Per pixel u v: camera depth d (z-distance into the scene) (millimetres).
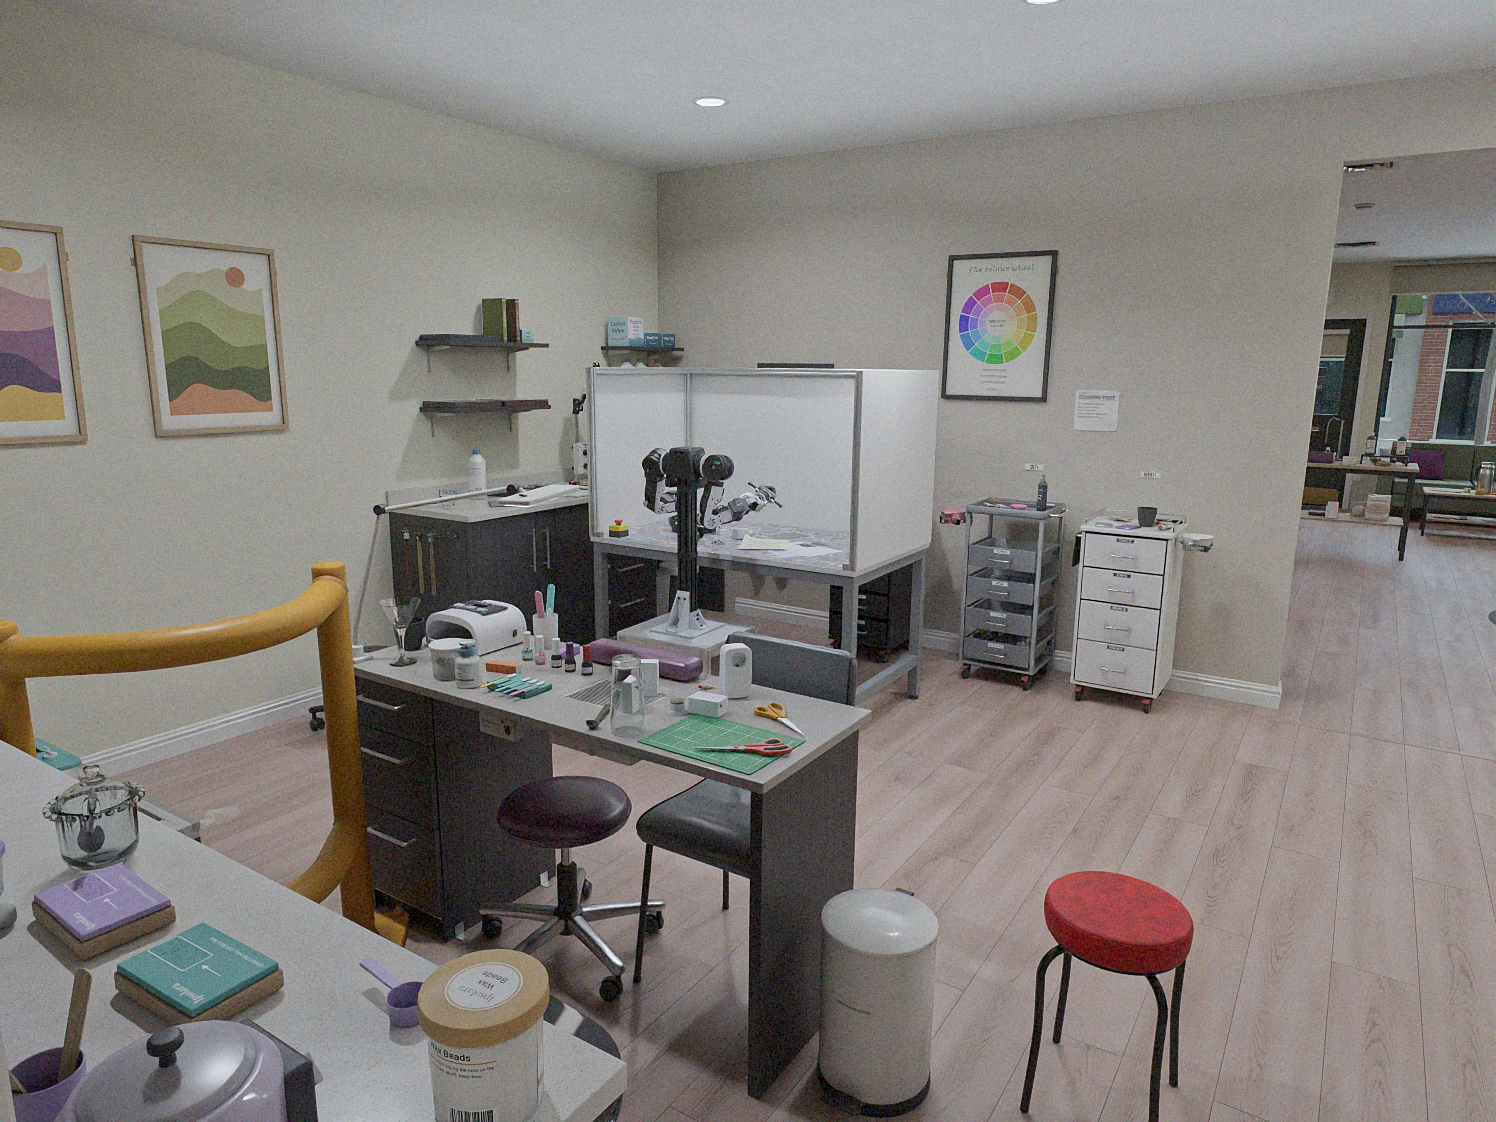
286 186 4015
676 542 4428
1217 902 2885
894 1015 2001
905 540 4228
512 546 4562
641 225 5921
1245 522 4491
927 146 5027
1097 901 2019
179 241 3666
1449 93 3840
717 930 2719
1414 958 2618
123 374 3576
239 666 4084
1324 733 4233
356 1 3174
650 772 3767
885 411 3893
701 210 5850
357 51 3686
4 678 1840
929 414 4300
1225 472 4503
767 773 1953
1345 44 3508
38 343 3331
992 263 4930
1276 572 4453
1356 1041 2293
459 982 876
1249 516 4478
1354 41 3475
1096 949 1905
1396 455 8193
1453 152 3888
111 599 3631
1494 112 3775
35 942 1132
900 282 5228
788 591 5949
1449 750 4047
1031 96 4218
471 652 2439
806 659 2504
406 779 2599
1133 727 4284
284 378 4081
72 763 2915
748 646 2601
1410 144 3933
